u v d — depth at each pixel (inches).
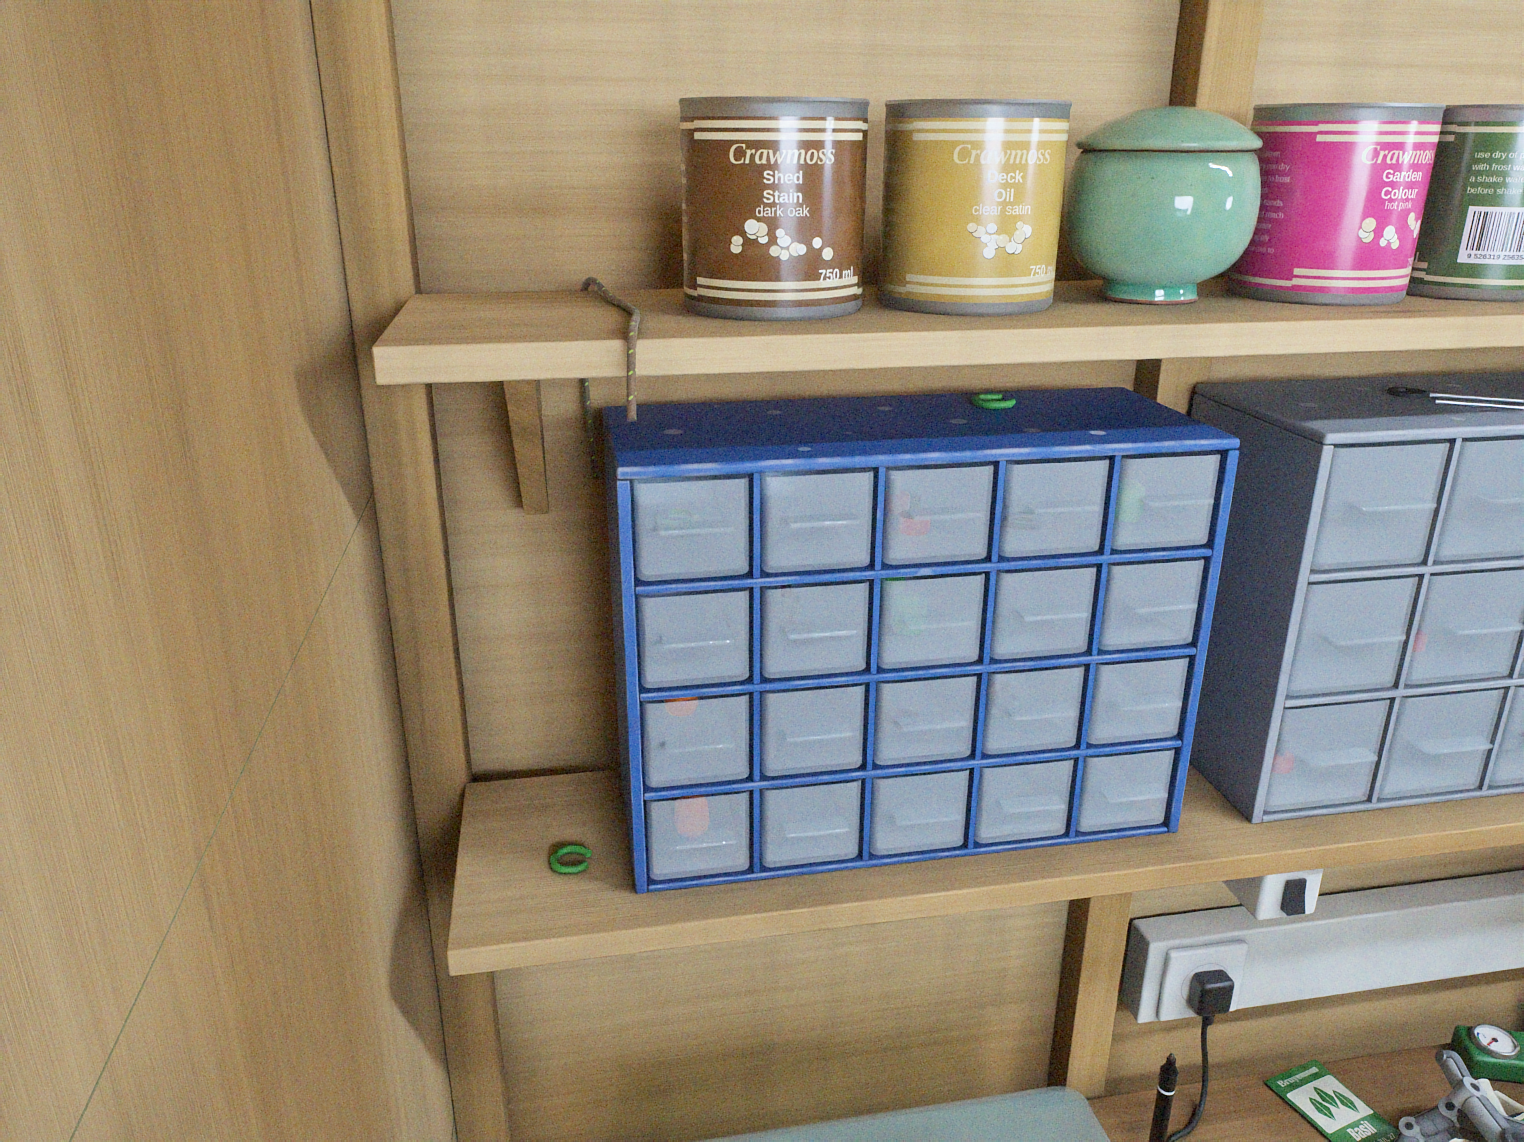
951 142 25.05
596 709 36.68
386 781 30.52
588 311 26.73
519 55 29.42
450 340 22.98
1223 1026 47.57
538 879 30.41
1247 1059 48.59
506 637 35.20
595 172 30.79
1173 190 26.05
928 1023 44.37
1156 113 26.66
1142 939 43.23
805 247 24.93
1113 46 32.17
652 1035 41.99
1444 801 34.10
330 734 24.05
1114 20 31.91
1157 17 32.10
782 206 24.50
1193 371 34.63
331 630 24.81
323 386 25.64
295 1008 19.86
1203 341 25.59
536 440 27.57
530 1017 40.65
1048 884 30.53
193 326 16.66
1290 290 28.32
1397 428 29.25
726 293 25.46
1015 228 25.66
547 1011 40.69
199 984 15.13
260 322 20.49
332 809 23.78
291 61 24.48
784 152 24.10
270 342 21.12
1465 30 33.93
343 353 28.31
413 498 31.54
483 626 34.92
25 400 11.26
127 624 13.48
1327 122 26.79
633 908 29.29
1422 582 31.06
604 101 30.19
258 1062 17.51
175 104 16.50
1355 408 31.36
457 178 30.20
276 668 20.05
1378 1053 50.05
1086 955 42.56
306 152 25.43
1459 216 28.61
